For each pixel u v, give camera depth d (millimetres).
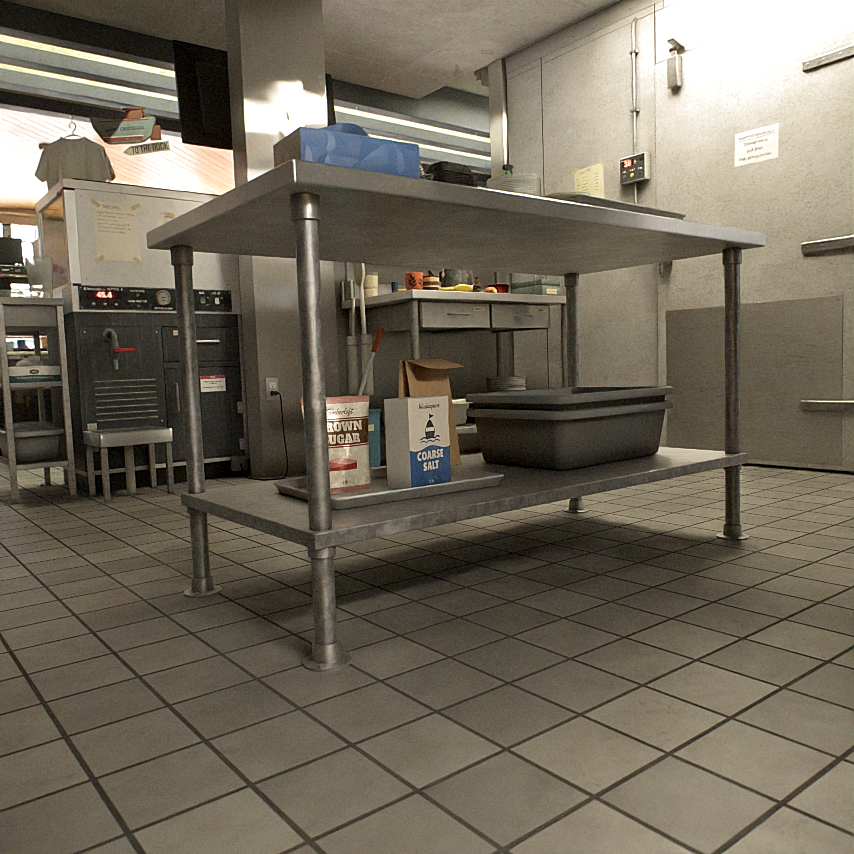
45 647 1512
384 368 4303
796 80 3317
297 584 1894
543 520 2556
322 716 1166
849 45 3137
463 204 1446
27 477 4195
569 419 1913
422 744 1068
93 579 2011
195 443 1807
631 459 2149
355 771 1003
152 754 1068
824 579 1777
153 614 1697
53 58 4323
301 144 1282
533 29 4362
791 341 3423
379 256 2059
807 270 3344
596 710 1153
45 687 1315
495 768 998
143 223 3571
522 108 4669
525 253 2102
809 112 3284
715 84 3615
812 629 1458
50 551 2359
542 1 4028
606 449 2063
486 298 3823
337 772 1002
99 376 3481
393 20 4185
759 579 1795
